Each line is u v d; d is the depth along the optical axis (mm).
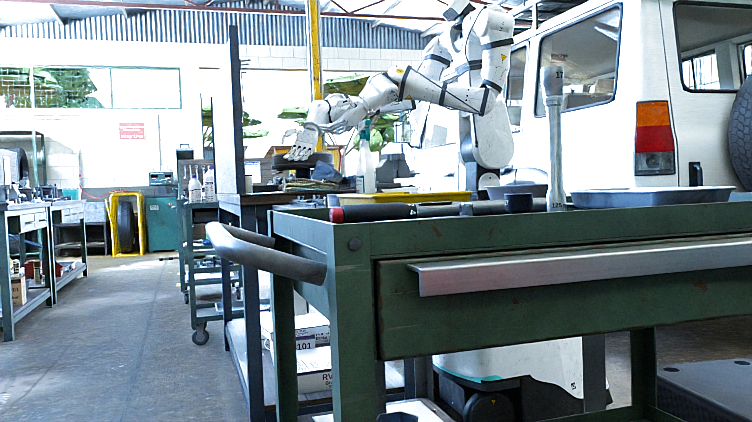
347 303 539
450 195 1163
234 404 2656
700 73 8017
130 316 4665
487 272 540
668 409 1649
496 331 582
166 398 2767
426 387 2204
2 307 3978
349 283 539
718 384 1582
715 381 1605
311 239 651
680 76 2873
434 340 564
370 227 548
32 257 9645
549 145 703
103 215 9471
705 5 2964
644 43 2856
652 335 1155
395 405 2118
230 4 10592
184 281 5074
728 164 2907
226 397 2750
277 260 560
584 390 1241
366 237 543
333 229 534
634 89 2868
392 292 550
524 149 3746
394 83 2114
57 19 9487
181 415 2548
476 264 538
